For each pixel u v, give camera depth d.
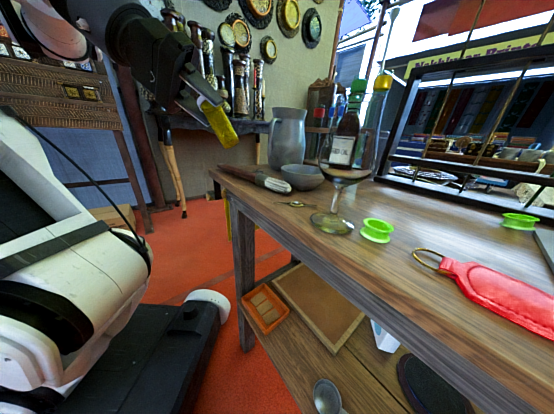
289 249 0.253
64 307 0.209
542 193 0.896
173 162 1.347
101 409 0.411
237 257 0.457
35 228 0.249
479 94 5.067
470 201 0.272
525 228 0.198
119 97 1.303
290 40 1.953
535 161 1.187
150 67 0.241
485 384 0.111
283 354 0.384
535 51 0.207
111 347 0.523
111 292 0.258
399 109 0.323
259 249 1.253
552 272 0.138
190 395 0.466
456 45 3.630
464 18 2.203
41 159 0.242
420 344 0.138
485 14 2.078
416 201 0.275
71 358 0.258
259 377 0.609
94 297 0.237
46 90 0.878
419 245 0.160
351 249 0.147
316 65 2.307
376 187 0.335
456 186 0.952
